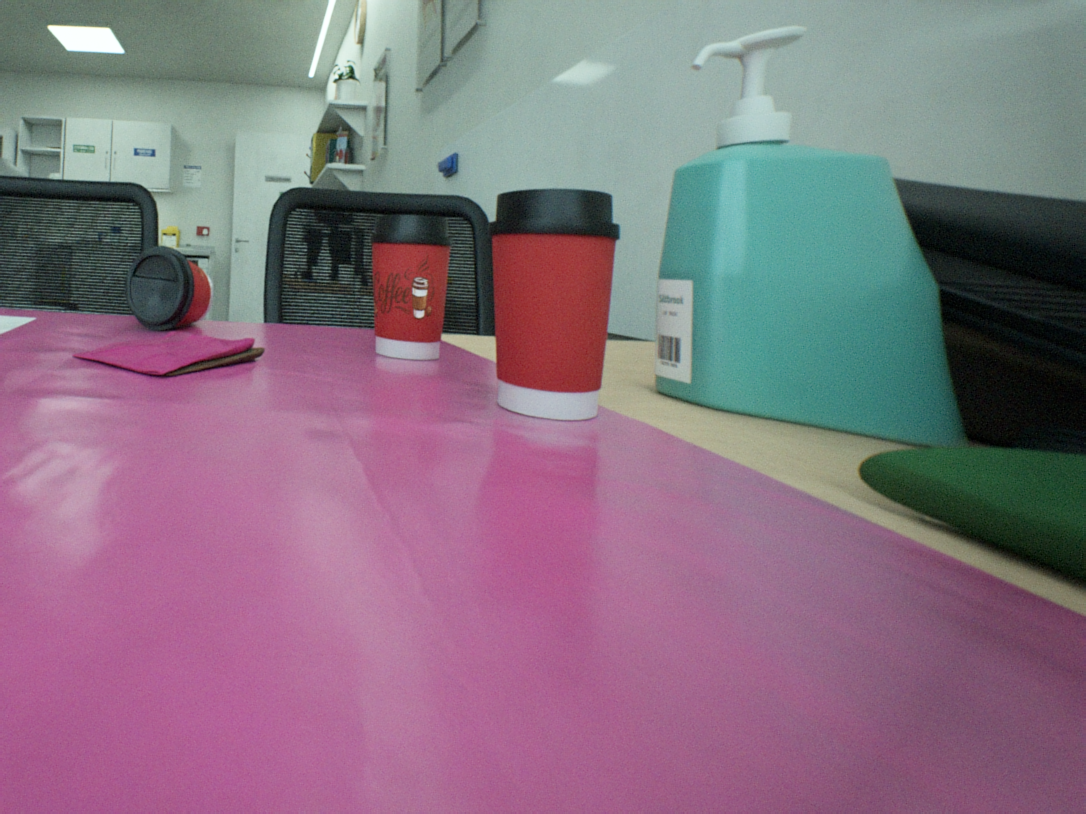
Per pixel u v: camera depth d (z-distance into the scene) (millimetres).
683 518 204
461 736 101
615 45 1024
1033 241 401
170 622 134
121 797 88
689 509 212
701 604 154
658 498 220
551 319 346
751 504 228
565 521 198
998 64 607
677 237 424
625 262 982
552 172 1269
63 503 197
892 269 388
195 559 166
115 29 5070
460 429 318
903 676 157
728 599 160
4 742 97
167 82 6394
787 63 708
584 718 109
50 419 296
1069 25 593
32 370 414
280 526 190
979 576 225
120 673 115
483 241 1222
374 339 711
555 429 323
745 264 384
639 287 938
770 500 237
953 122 614
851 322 384
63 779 90
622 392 440
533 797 94
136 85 6392
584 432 317
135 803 87
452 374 495
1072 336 388
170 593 147
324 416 328
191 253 5742
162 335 639
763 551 192
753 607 160
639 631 137
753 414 381
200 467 240
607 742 106
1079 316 408
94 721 101
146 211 1313
